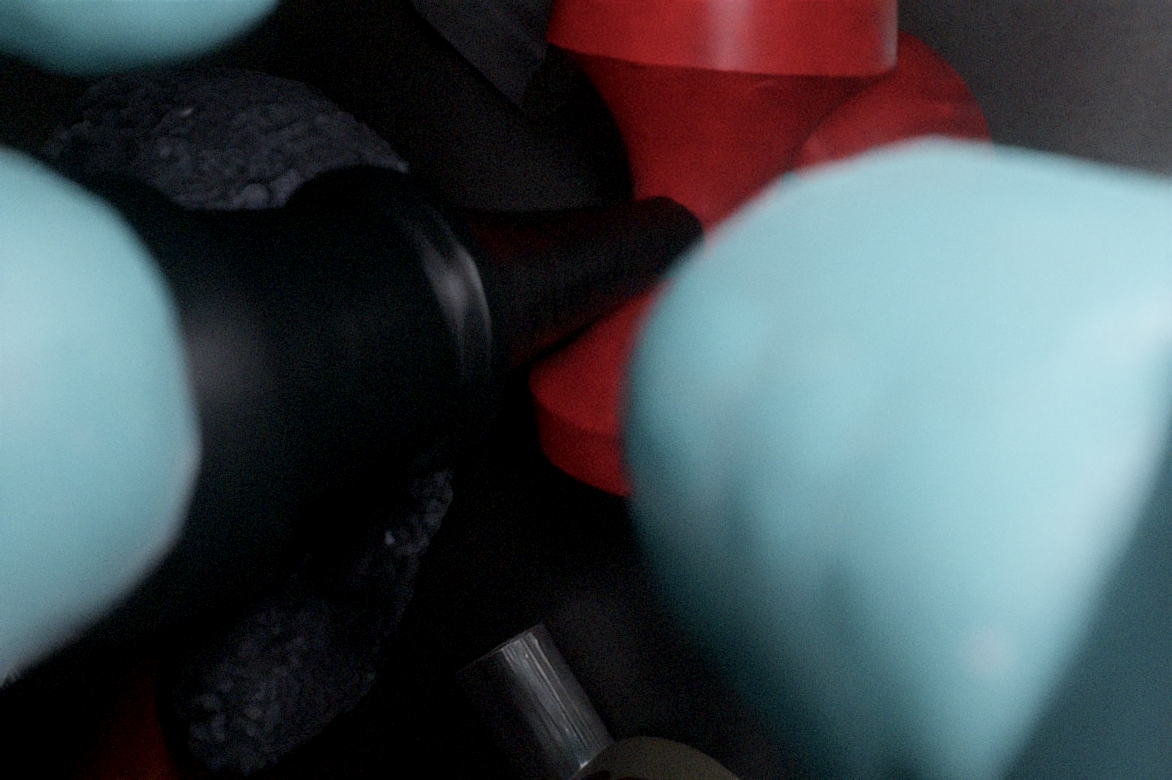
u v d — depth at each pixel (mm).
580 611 317
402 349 111
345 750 398
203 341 89
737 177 166
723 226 170
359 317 107
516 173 288
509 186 291
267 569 100
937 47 222
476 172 296
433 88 296
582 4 155
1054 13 209
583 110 272
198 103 280
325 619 333
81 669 494
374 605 339
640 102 160
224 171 269
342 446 106
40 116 400
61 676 507
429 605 352
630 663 311
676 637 300
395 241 116
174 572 92
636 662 310
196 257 92
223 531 92
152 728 425
